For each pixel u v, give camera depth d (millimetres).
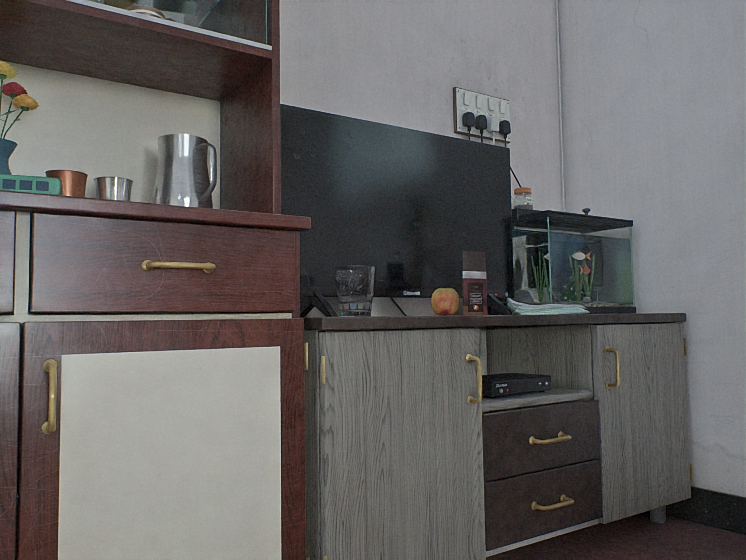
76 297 963
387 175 1574
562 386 1714
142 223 1024
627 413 1678
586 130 2188
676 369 1818
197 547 1037
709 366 1816
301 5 1700
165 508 1013
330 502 1169
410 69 1895
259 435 1110
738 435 1745
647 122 1997
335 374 1193
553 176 2223
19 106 1217
